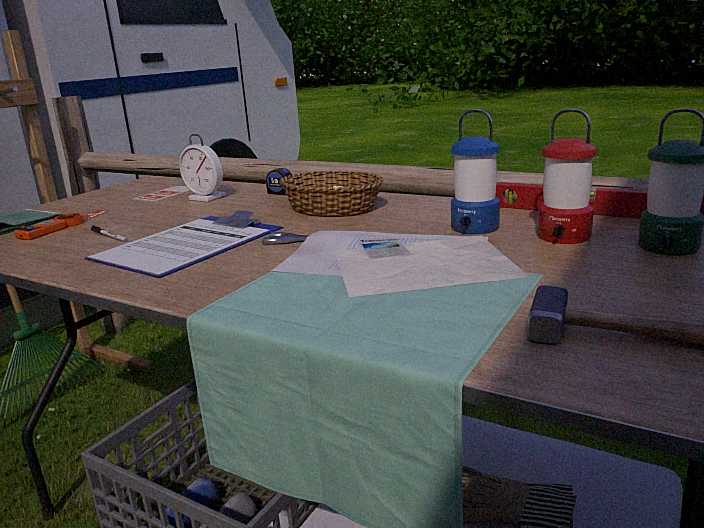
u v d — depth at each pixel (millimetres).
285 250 1096
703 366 628
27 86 2043
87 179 2366
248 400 818
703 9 10870
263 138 3717
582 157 975
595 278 875
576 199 1005
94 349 2353
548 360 662
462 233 1124
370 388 694
